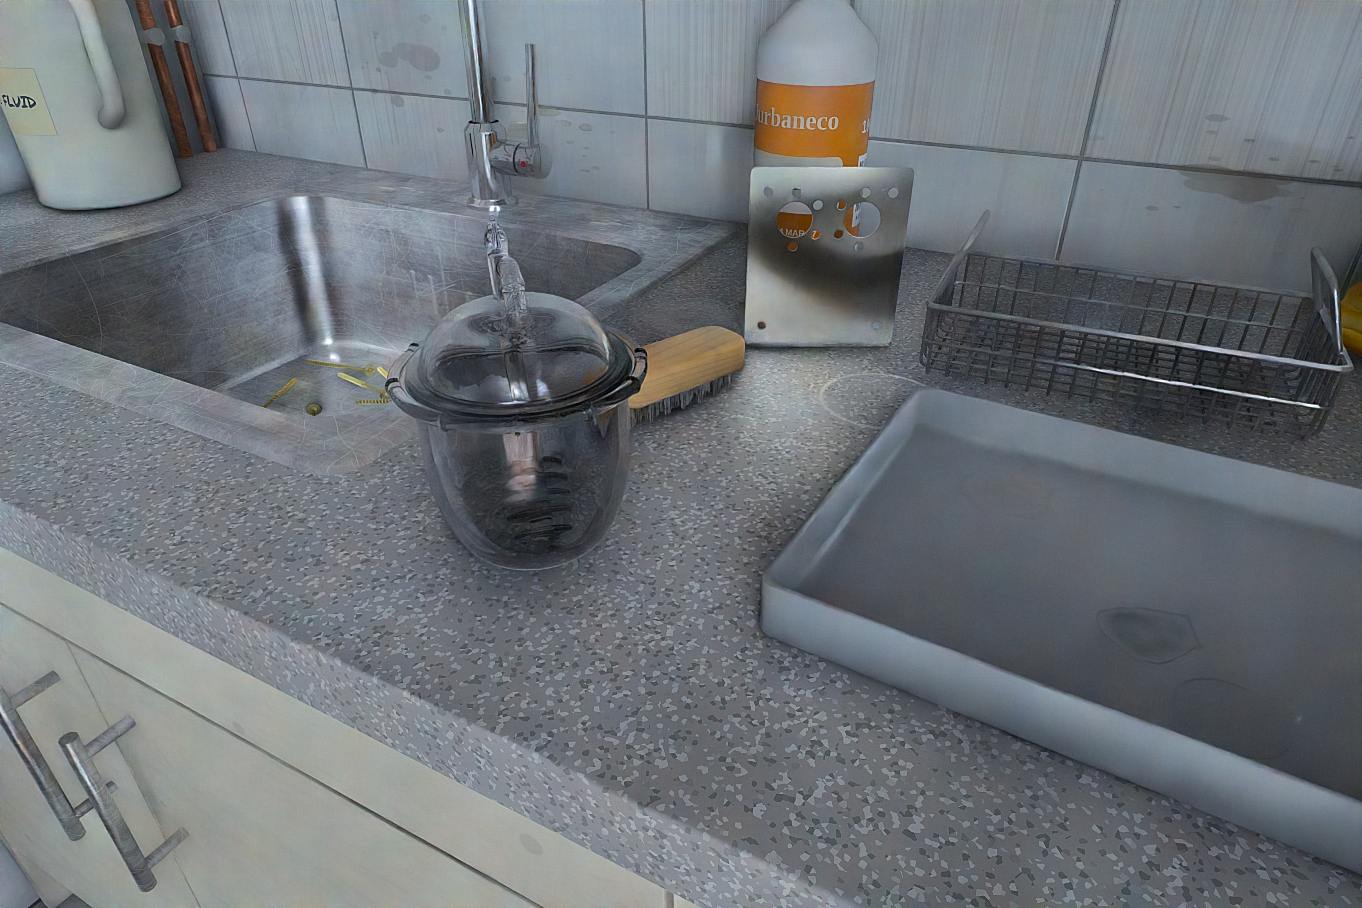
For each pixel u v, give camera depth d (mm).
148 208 888
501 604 357
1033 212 711
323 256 963
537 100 808
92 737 685
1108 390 504
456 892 479
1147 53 625
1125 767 277
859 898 247
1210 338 596
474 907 476
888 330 573
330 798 504
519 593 363
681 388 488
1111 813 271
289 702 468
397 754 433
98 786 599
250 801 574
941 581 364
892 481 431
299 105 1052
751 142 799
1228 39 599
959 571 369
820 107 610
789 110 617
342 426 483
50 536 413
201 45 1085
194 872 727
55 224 837
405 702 318
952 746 294
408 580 370
